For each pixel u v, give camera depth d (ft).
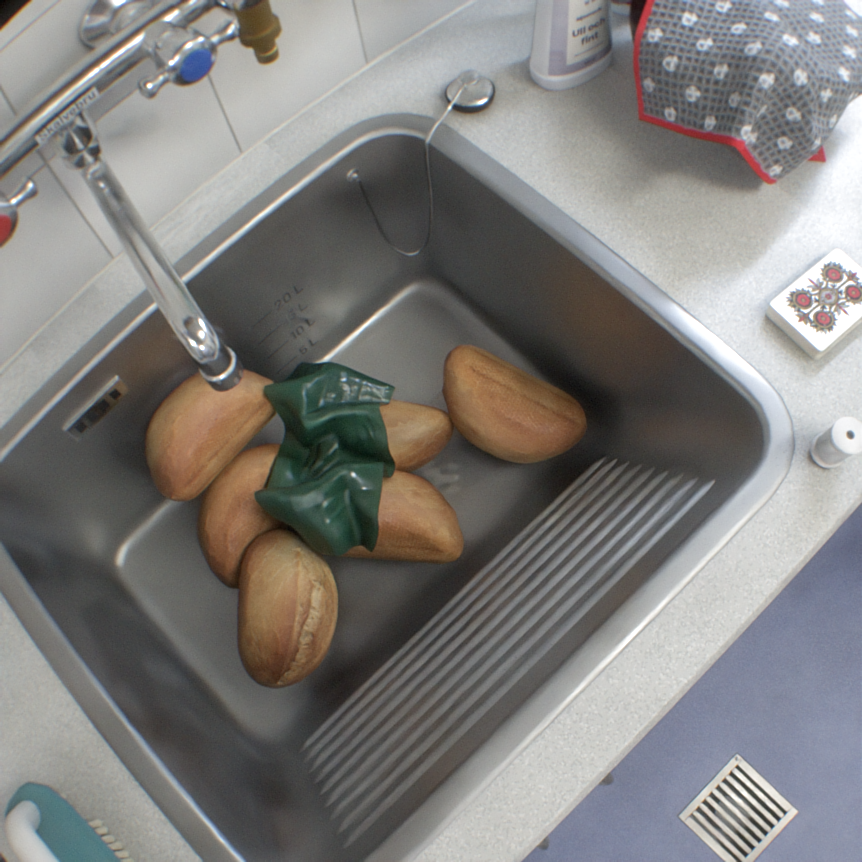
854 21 2.065
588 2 2.106
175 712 2.319
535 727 1.959
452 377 2.683
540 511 2.790
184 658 2.765
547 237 2.306
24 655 1.987
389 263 2.939
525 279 2.598
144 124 1.964
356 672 2.725
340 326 2.999
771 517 2.092
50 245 2.017
